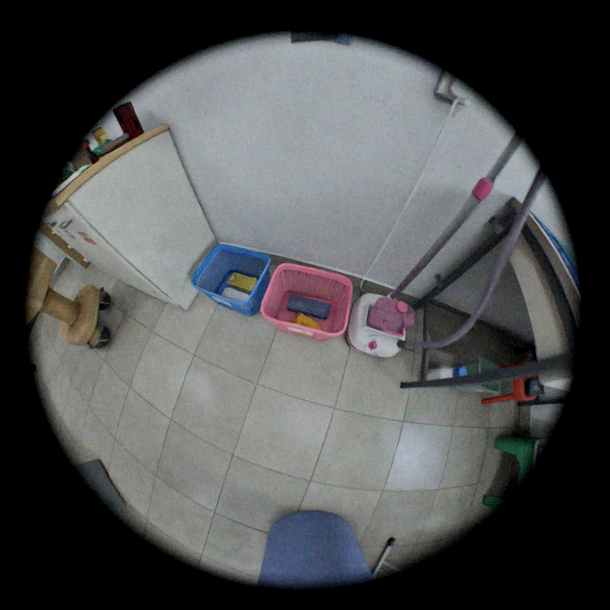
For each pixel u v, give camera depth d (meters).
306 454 0.657
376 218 0.593
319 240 0.805
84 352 0.749
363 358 0.857
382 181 0.453
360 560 0.241
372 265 0.765
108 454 0.497
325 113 0.309
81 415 0.553
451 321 0.955
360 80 0.203
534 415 0.507
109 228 0.348
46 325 0.780
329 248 0.833
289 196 0.623
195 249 0.846
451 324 0.946
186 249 0.778
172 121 0.339
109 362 0.753
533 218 0.197
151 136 0.316
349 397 0.776
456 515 0.407
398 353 0.868
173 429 0.654
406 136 0.297
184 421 0.681
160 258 0.631
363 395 0.779
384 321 0.641
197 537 0.382
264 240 0.916
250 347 0.866
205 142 0.436
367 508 0.518
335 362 0.848
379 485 0.574
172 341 0.854
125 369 0.752
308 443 0.681
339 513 0.513
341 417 0.735
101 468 0.421
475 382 0.353
